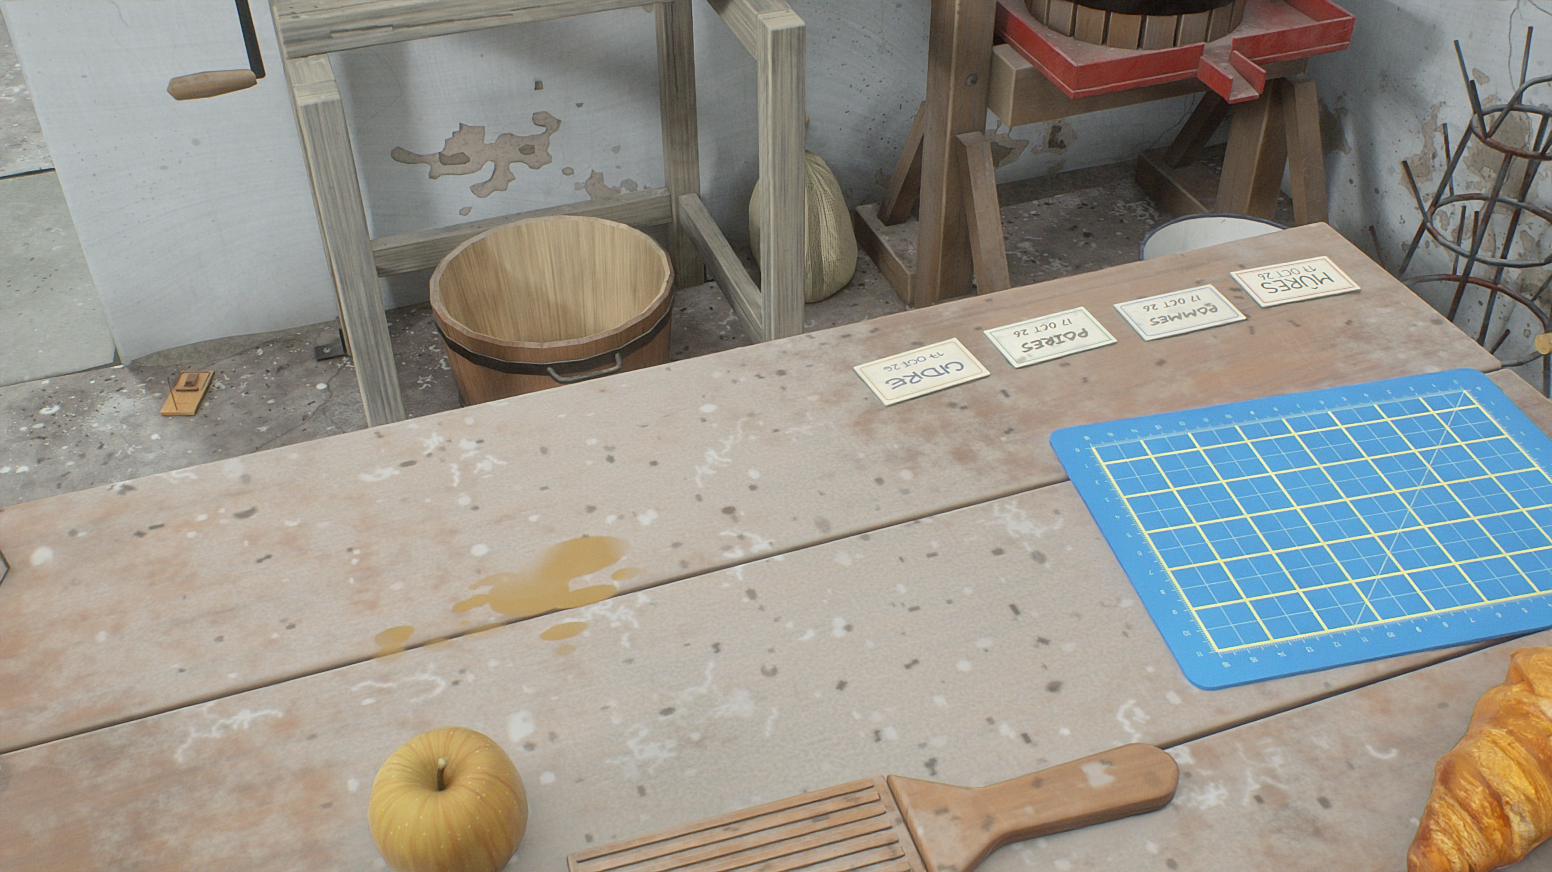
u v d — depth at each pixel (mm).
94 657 648
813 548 698
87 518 718
